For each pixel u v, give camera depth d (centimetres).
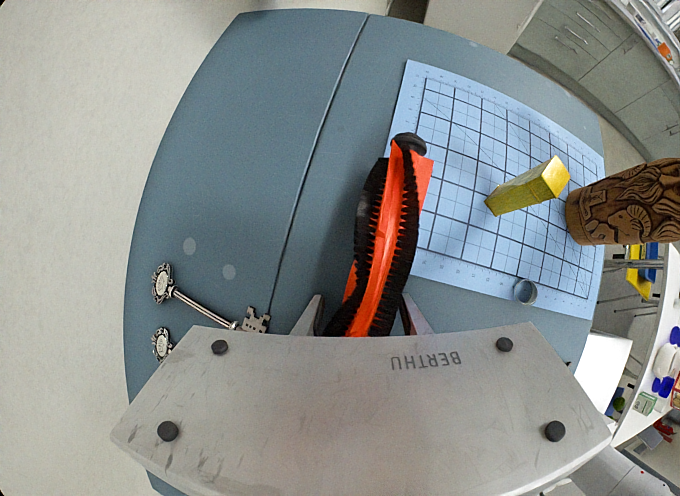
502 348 6.3
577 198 13.2
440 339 7.3
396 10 112.7
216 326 16.0
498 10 70.4
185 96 17.1
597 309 98.7
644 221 6.6
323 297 14.8
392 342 7.4
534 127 15.2
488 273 15.0
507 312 15.1
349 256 15.8
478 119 15.4
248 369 6.3
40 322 6.9
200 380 5.7
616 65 51.4
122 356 16.5
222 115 16.7
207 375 5.9
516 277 14.9
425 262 15.3
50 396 6.1
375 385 5.8
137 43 9.3
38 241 6.9
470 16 84.1
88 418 9.9
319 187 16.0
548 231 14.8
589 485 8.4
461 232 15.2
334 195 16.0
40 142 5.3
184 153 16.8
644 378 27.5
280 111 16.4
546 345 6.0
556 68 95.3
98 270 13.4
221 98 16.8
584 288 14.4
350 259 15.8
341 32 16.6
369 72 16.3
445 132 15.5
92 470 7.2
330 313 15.7
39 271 7.1
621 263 56.1
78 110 7.5
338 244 15.8
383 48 16.3
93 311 12.9
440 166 15.5
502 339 6.6
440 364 6.3
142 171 16.3
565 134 15.0
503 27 80.6
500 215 15.1
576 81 89.6
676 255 28.0
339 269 15.8
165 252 16.5
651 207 5.9
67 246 9.8
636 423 25.8
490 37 93.1
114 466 10.8
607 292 98.5
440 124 15.6
